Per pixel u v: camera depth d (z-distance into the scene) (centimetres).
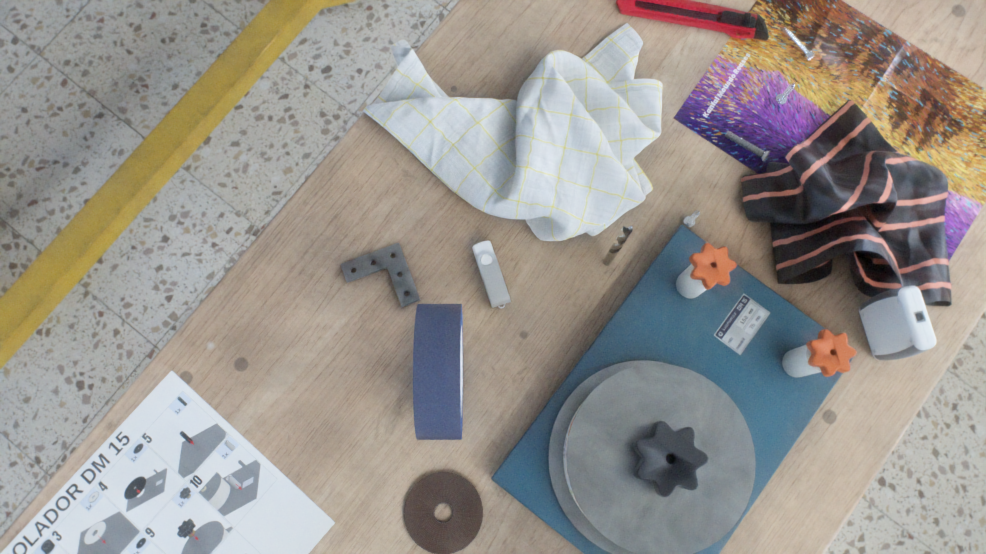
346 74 179.4
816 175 78.4
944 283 81.3
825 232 80.5
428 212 85.1
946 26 89.3
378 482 79.7
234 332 82.5
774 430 79.1
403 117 84.8
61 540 78.5
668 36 89.0
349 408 81.1
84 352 167.3
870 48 88.7
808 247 81.4
